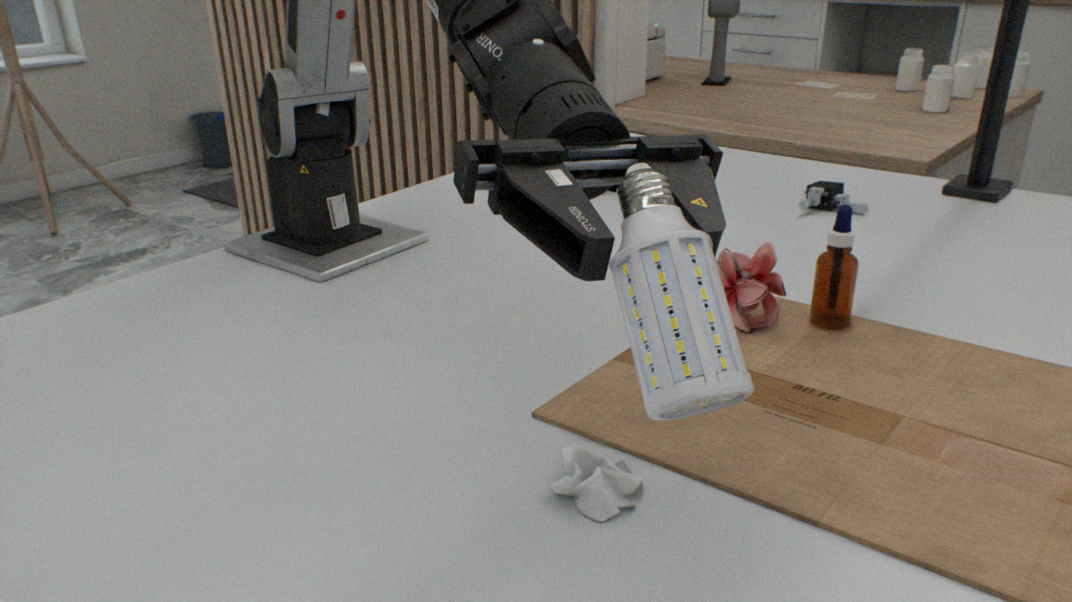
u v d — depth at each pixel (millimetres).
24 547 559
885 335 790
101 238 3570
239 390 725
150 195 4059
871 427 658
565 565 534
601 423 665
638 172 462
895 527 558
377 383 732
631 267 445
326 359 770
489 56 596
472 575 527
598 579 523
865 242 1004
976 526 559
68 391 728
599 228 454
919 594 513
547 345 789
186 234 3607
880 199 1136
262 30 2692
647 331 436
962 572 523
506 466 625
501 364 758
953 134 1810
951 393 701
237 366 761
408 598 511
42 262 3347
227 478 618
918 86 2171
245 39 2753
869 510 572
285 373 749
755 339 786
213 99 4571
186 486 610
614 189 1178
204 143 4391
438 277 930
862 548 547
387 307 864
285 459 637
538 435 660
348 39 889
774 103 2095
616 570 530
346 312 855
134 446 655
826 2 3627
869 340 782
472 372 746
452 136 2373
